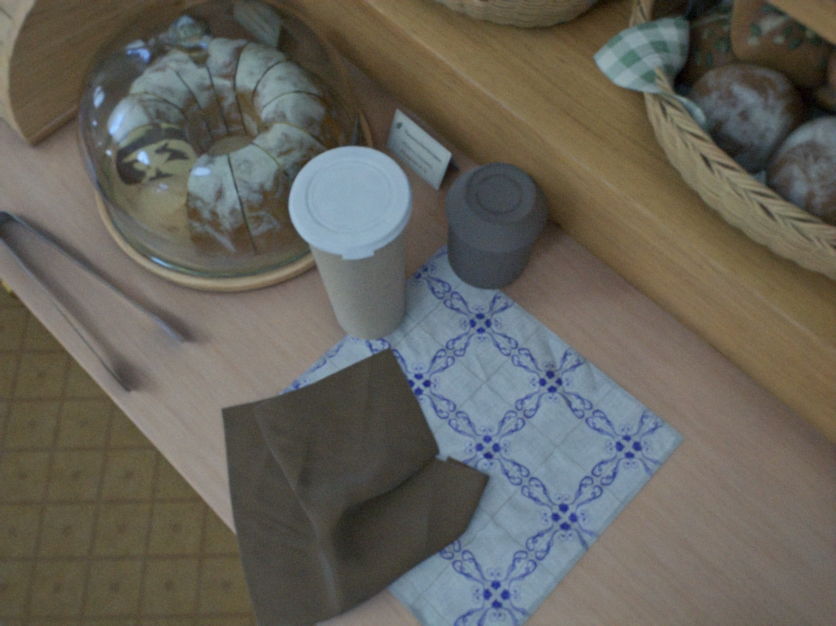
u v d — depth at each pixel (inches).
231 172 28.17
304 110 29.06
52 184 32.23
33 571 57.89
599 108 27.85
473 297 30.08
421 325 29.62
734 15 24.13
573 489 27.13
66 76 31.82
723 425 28.07
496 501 26.97
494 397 28.46
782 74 23.53
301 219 22.86
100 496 60.06
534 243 31.07
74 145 32.99
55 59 30.90
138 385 28.75
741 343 27.72
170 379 28.83
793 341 25.59
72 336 29.54
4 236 31.26
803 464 27.51
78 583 57.55
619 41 24.37
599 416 28.17
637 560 26.24
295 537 26.41
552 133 27.44
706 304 27.65
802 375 26.45
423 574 26.03
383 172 23.53
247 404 28.37
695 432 27.97
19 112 31.26
